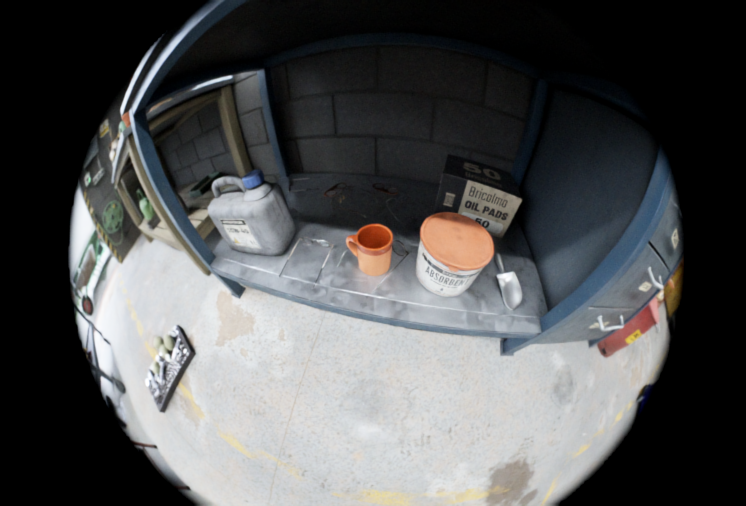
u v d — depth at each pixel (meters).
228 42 0.128
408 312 0.419
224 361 0.487
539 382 0.417
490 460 0.270
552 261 0.423
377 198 0.708
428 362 0.531
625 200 0.128
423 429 0.389
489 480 0.209
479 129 0.571
